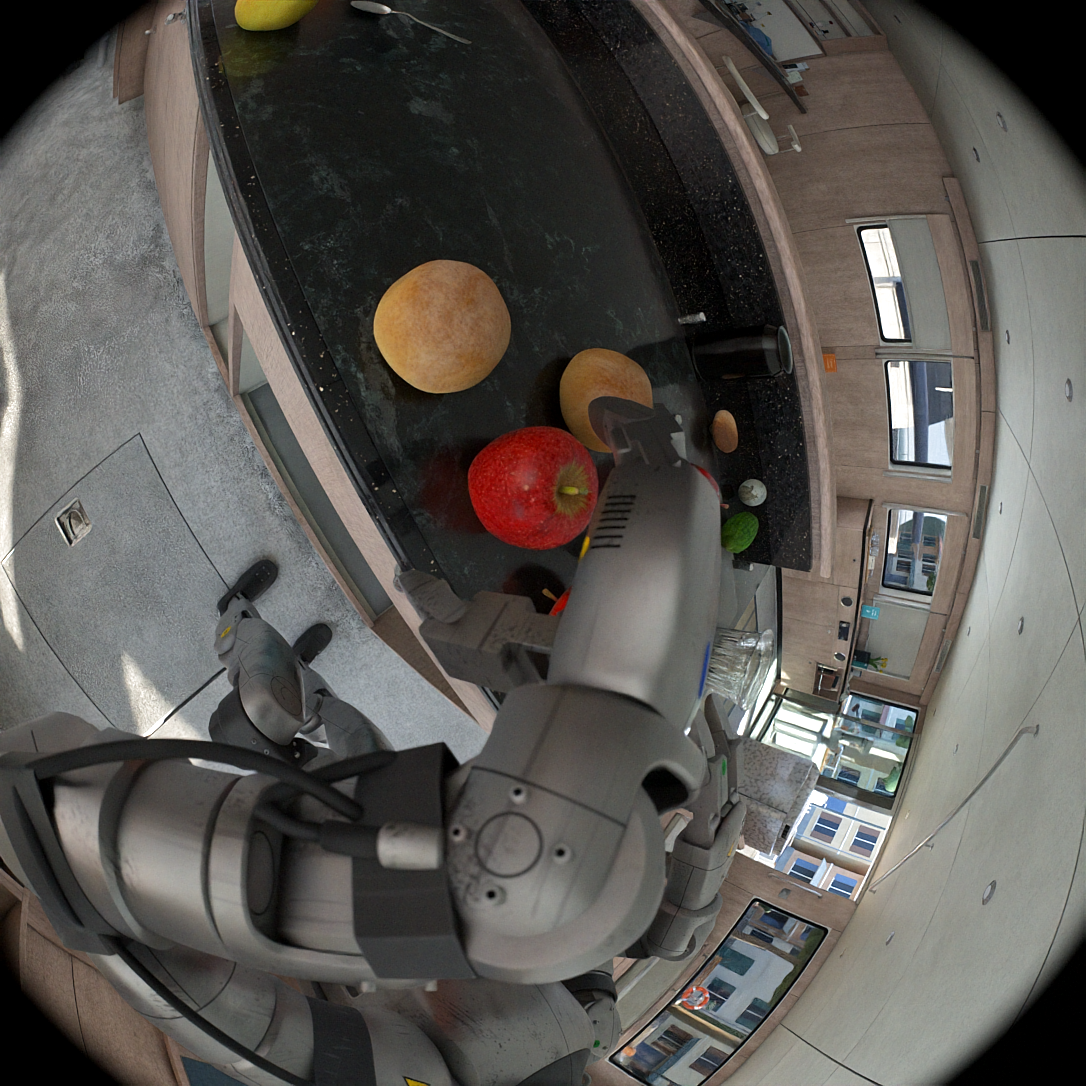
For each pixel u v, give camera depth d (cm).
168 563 77.1
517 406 30.6
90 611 62.3
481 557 30.5
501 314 22.2
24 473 44.8
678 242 42.5
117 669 67.8
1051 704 50.5
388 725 123.6
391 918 5.7
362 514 36.1
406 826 7.1
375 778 8.5
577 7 23.7
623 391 30.0
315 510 95.9
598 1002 23.0
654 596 9.8
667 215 40.6
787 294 45.3
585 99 29.1
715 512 12.1
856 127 105.4
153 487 72.1
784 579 334.3
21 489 44.7
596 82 29.5
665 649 9.4
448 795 8.2
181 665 80.5
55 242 31.0
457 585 29.5
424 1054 8.8
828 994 100.9
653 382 41.1
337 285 20.4
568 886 5.8
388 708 123.0
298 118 14.3
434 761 8.7
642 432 15.4
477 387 28.1
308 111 14.4
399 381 24.4
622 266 35.9
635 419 16.5
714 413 51.2
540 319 30.6
